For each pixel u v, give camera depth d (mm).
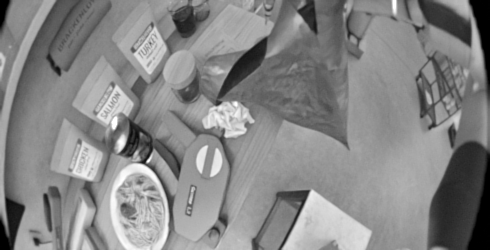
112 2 340
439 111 1240
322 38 197
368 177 1123
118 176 358
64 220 310
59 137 209
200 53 491
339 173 1163
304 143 1260
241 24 527
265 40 278
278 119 415
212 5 573
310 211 503
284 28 206
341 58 207
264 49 352
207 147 358
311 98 305
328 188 1135
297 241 473
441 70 1483
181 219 311
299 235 480
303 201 547
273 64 246
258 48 335
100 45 373
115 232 326
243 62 393
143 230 291
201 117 425
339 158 1202
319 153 1227
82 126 403
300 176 1182
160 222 325
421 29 1726
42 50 152
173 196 364
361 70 1473
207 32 522
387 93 1376
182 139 373
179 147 402
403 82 1426
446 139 1049
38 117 190
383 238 909
